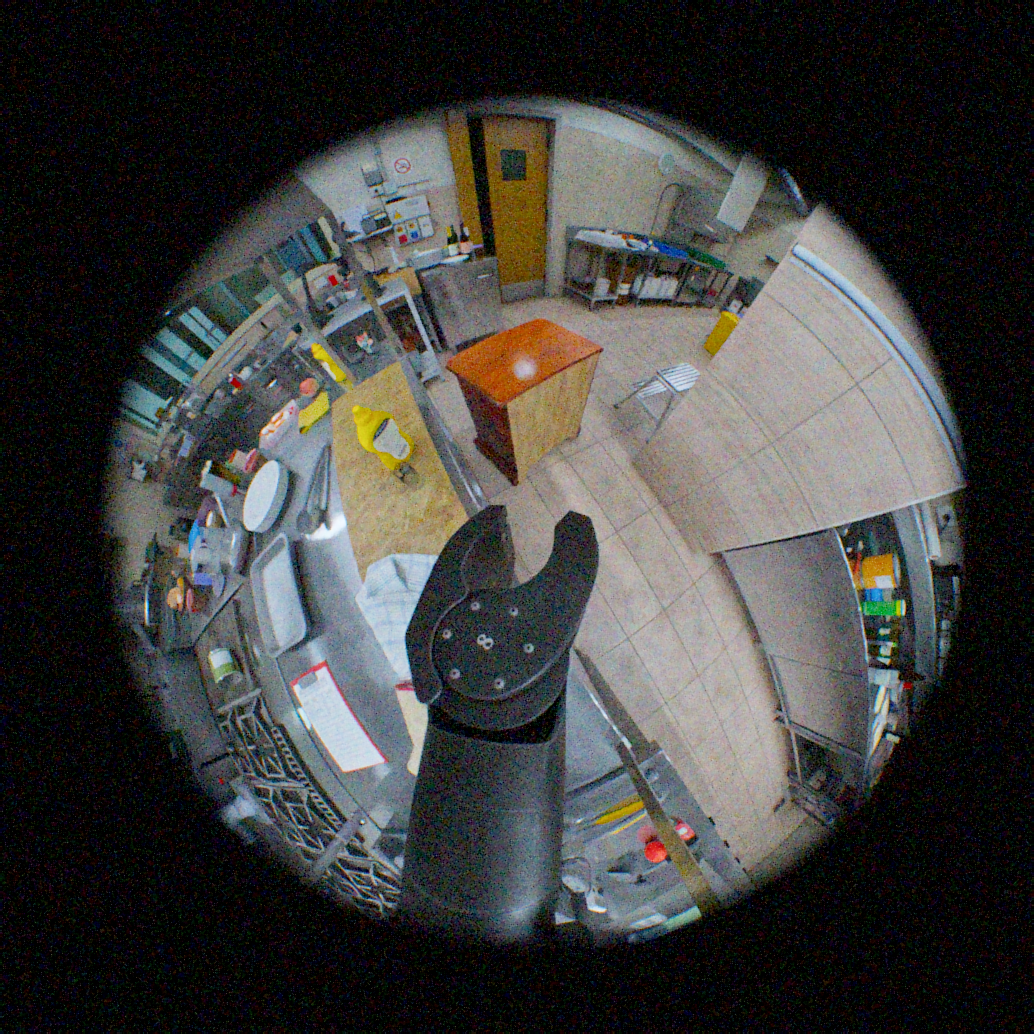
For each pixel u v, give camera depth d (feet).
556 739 0.198
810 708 1.865
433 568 0.324
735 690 3.353
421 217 2.395
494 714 0.202
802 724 2.001
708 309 8.090
